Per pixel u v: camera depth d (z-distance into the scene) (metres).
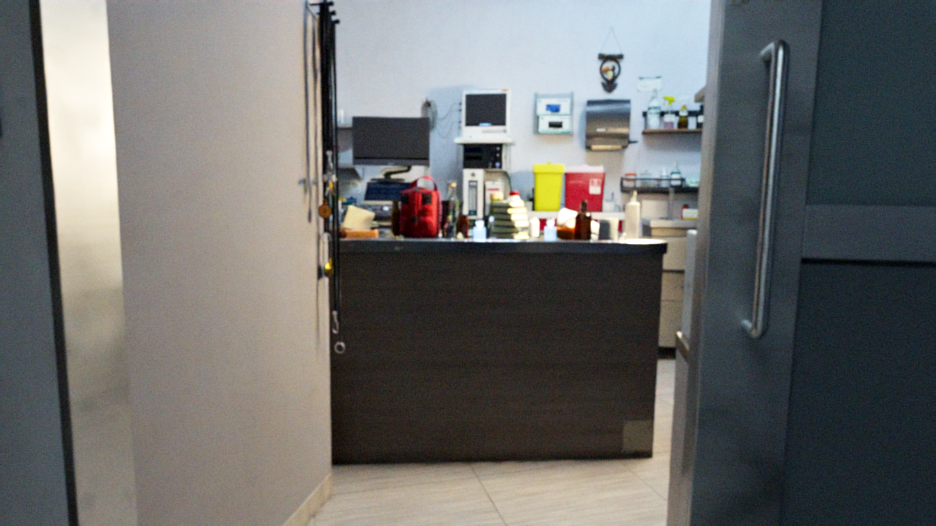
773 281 0.629
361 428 2.201
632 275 2.208
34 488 0.921
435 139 4.338
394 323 2.161
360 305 2.142
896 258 0.604
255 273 1.479
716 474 0.666
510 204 2.261
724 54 0.612
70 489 0.907
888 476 0.643
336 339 2.151
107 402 0.960
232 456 1.407
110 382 0.964
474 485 2.071
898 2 0.588
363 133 3.794
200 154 1.248
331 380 2.169
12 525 0.938
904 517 0.645
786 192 0.616
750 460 0.656
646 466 2.237
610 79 4.011
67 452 0.899
